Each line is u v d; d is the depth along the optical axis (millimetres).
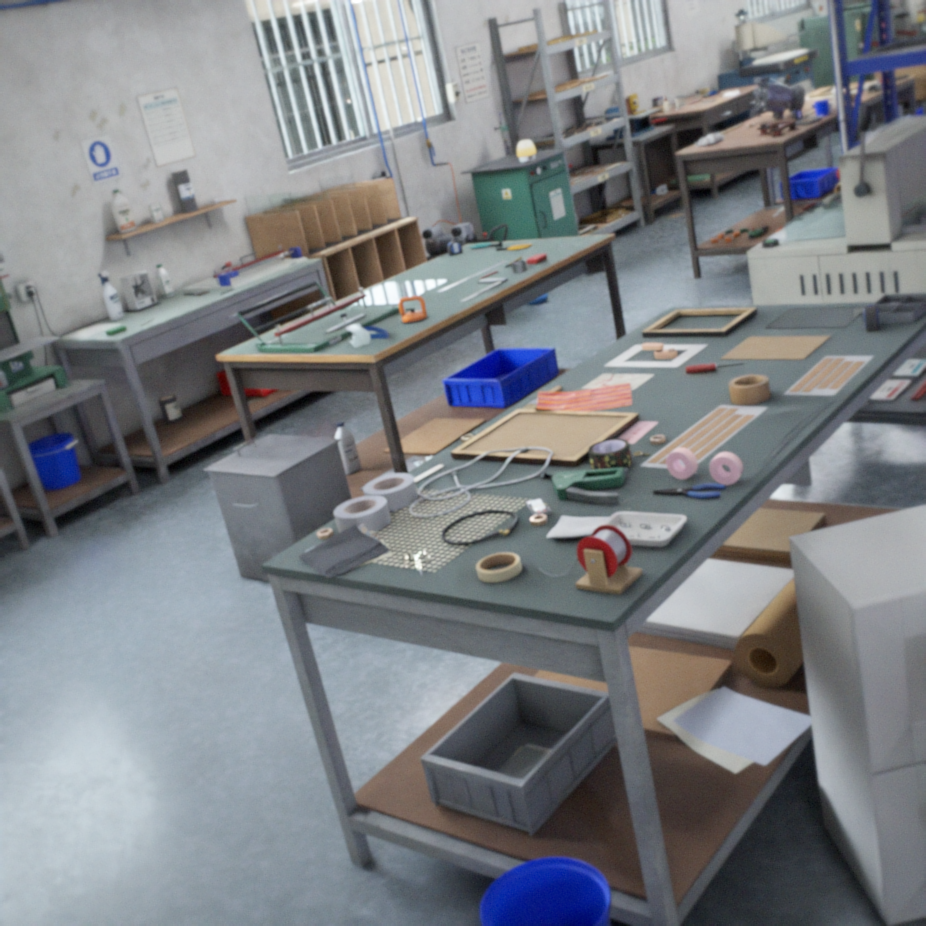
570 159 10169
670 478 2762
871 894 2580
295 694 3943
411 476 2979
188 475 6362
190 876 3155
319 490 4723
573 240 5915
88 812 3537
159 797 3535
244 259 7445
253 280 6824
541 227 8727
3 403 5839
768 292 4588
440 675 3867
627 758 2315
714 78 12084
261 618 4537
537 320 7957
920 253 4188
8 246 6209
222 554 5220
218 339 7322
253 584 4850
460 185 9046
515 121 9457
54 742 3970
